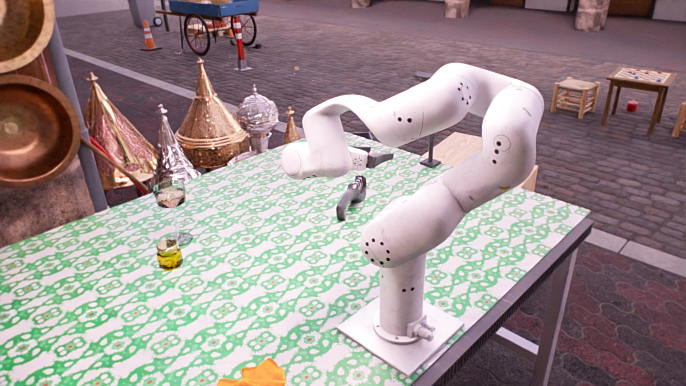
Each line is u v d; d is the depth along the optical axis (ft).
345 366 3.347
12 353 3.498
